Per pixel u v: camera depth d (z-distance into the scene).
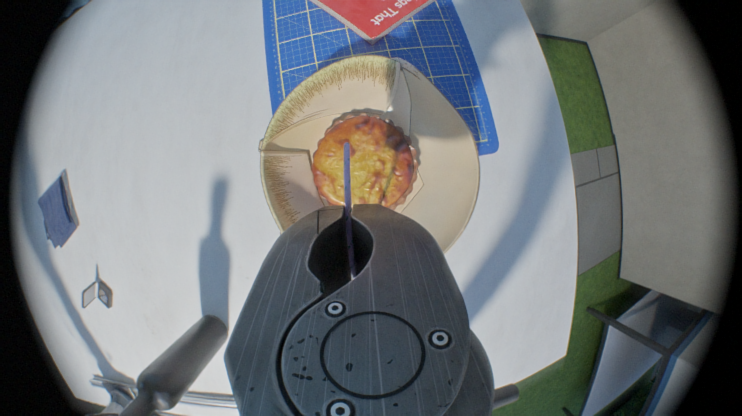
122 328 0.289
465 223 0.245
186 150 0.280
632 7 0.591
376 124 0.260
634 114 0.896
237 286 0.301
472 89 0.300
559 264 0.337
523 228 0.324
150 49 0.255
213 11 0.261
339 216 0.115
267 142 0.226
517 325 0.340
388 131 0.262
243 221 0.295
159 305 0.293
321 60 0.282
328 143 0.258
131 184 0.274
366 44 0.284
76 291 0.272
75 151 0.252
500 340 0.340
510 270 0.328
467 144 0.246
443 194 0.277
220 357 0.308
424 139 0.281
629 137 0.992
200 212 0.289
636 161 0.979
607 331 0.990
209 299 0.299
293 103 0.230
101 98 0.251
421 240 0.087
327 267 0.106
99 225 0.271
